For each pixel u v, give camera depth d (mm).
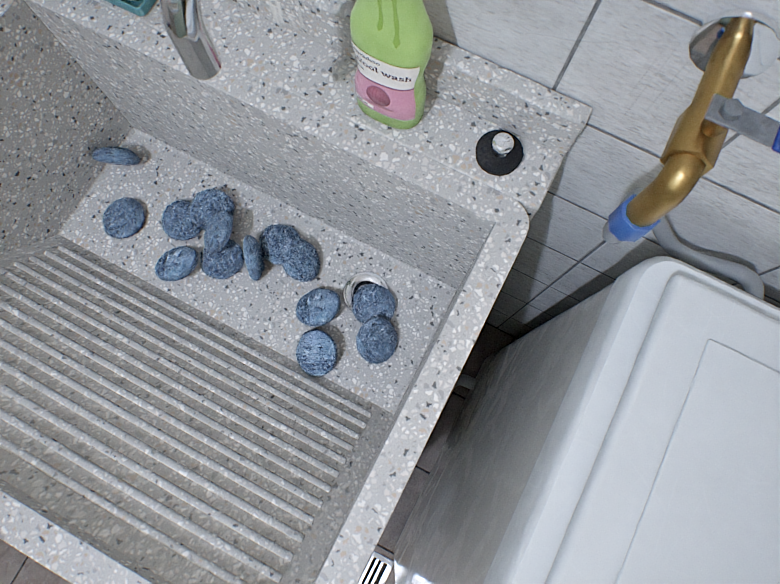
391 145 532
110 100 769
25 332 615
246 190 819
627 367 481
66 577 435
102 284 738
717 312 471
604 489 435
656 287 499
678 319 470
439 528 817
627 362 482
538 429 568
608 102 467
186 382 649
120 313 706
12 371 565
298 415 668
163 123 745
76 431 534
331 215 755
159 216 808
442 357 481
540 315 1103
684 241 604
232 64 553
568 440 468
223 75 549
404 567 945
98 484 501
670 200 334
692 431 443
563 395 541
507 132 524
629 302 496
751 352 463
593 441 465
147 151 834
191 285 782
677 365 460
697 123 326
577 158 562
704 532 424
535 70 475
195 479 541
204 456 566
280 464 597
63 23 586
